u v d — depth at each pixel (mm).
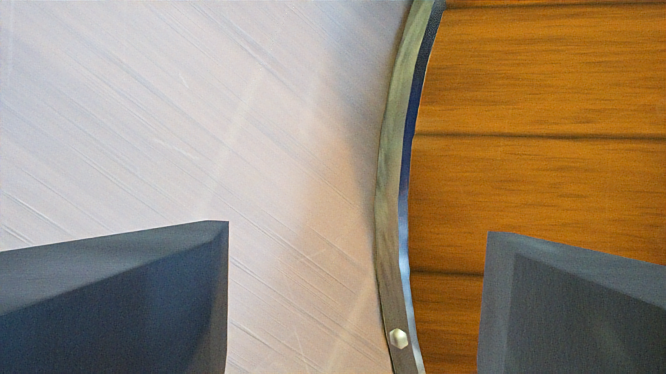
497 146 222
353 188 231
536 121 219
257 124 216
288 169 221
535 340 87
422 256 230
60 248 83
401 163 231
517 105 222
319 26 225
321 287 226
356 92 231
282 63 220
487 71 226
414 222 230
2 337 57
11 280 68
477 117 225
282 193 220
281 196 220
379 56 234
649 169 207
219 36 211
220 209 212
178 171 206
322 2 225
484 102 225
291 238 222
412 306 233
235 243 214
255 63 216
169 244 88
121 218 200
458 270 226
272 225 219
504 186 221
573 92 217
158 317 80
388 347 237
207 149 210
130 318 75
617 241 210
